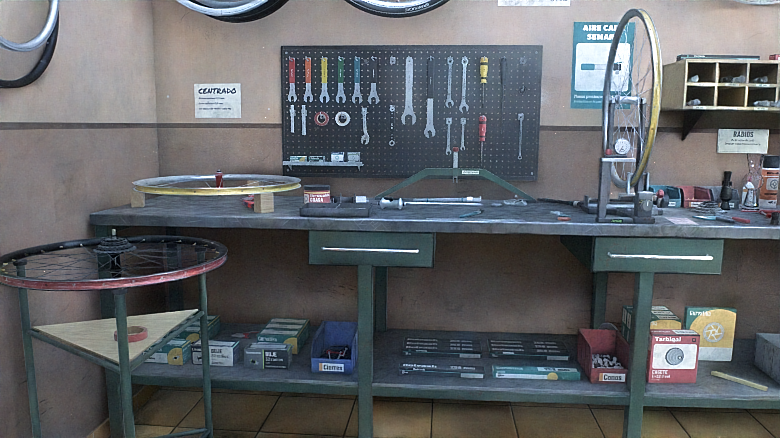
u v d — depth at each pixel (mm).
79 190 2173
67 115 2089
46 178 1984
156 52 2714
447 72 2605
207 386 2091
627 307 2499
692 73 2522
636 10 2096
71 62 2102
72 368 2145
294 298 2833
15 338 1845
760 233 1982
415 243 2092
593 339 2402
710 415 2592
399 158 2677
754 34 2493
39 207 1951
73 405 2152
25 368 1892
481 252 2728
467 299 2766
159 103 2748
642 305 2063
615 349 2399
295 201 2558
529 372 2230
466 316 2778
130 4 2492
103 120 2319
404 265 2107
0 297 1777
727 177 2377
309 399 2745
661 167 2607
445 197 2704
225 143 2750
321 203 2279
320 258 2128
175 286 2795
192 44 2695
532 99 2593
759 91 2415
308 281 2815
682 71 2334
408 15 2402
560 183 2653
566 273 2710
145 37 2630
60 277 2070
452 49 2589
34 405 1868
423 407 2677
